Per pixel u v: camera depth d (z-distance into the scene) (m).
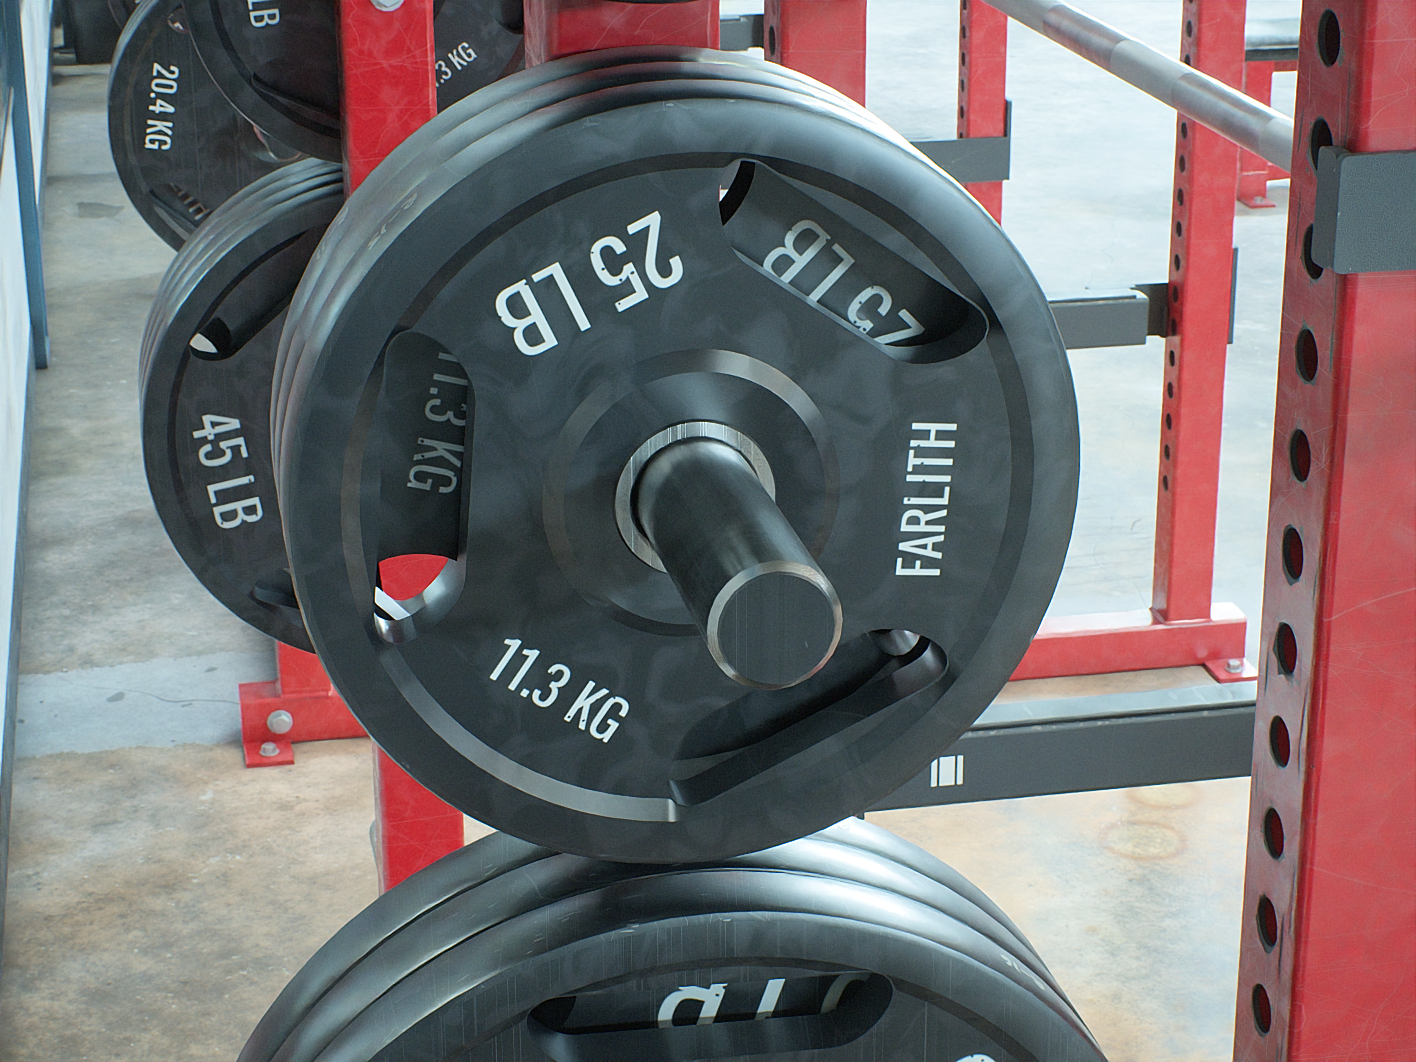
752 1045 1.257
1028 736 2.723
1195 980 3.612
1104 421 5.793
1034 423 1.183
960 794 2.729
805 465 1.169
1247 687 2.792
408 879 1.314
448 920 1.262
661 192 1.123
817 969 1.241
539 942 1.213
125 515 5.280
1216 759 2.774
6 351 5.031
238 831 4.027
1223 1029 3.497
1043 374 1.176
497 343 1.130
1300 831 1.433
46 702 4.461
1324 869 1.437
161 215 3.864
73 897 3.838
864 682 1.256
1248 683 2.802
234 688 4.510
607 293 1.133
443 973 1.224
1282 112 8.683
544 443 1.148
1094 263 6.985
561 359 1.138
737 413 1.156
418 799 2.602
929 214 1.143
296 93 2.498
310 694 4.285
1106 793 4.134
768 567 1.021
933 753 1.225
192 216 3.920
